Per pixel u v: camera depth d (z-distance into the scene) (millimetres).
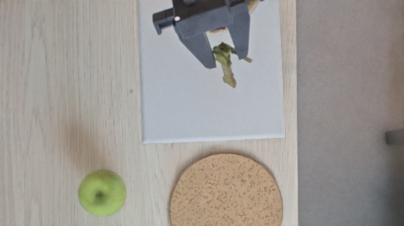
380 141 2037
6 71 1288
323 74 2043
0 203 1280
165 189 1283
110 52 1291
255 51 1292
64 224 1280
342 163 2035
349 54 2046
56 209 1280
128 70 1290
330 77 2043
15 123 1285
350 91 2042
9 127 1285
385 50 2046
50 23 1292
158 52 1291
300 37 2047
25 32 1291
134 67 1290
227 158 1276
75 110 1287
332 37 2047
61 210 1280
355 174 2034
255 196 1274
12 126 1285
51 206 1281
